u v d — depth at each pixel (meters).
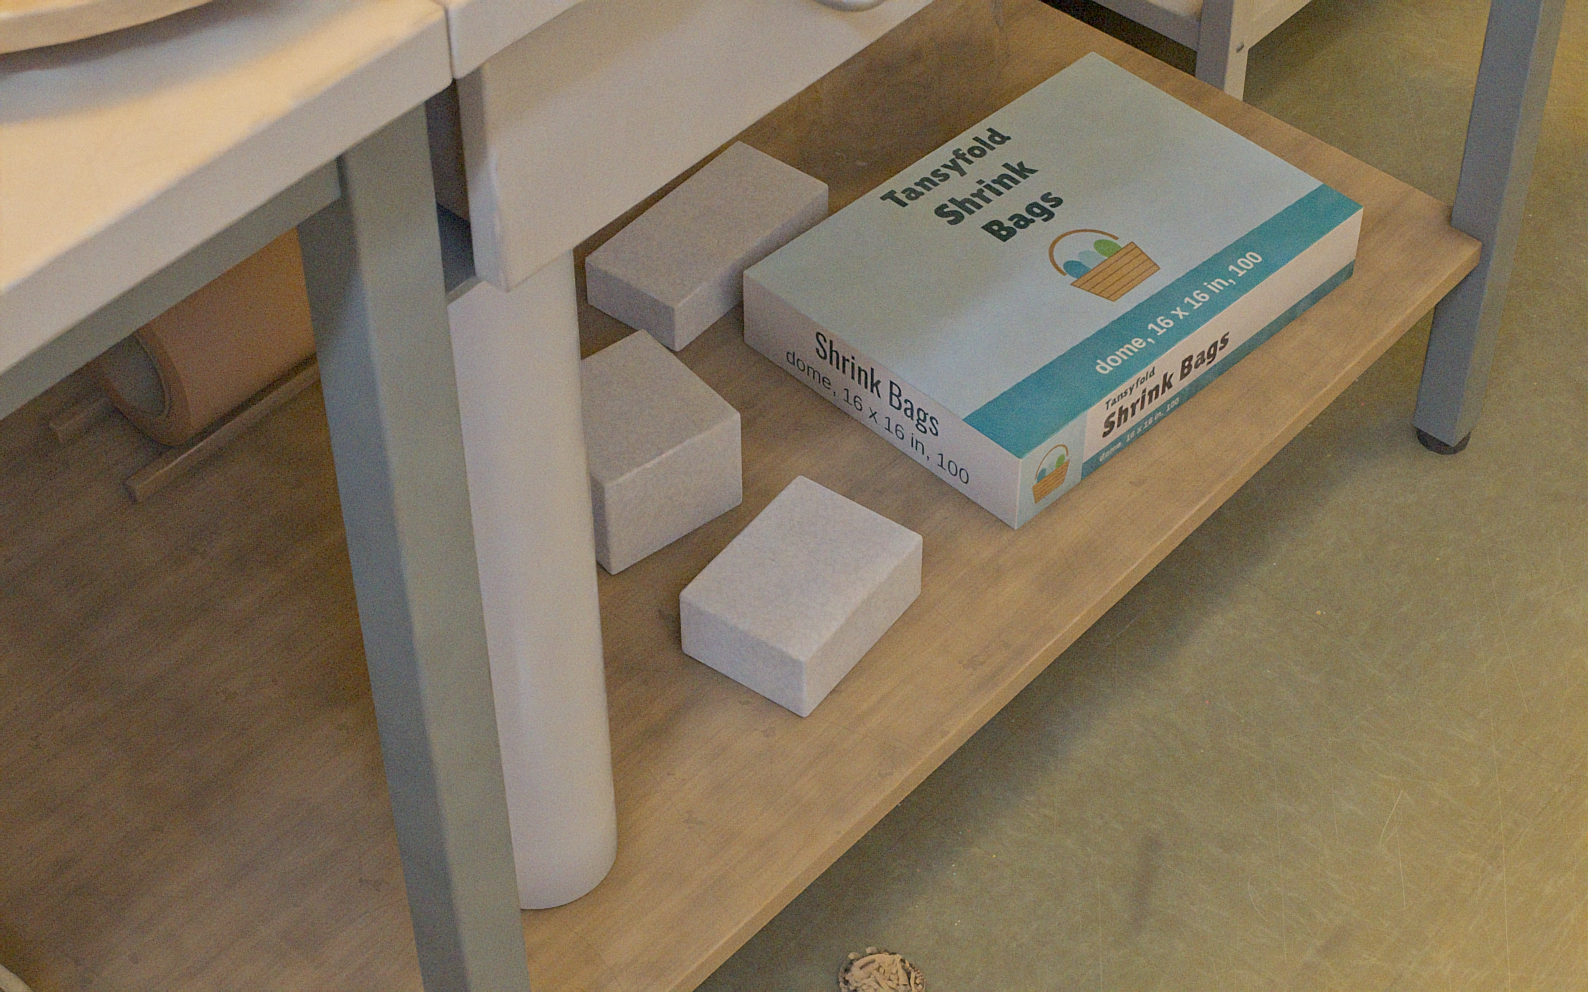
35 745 1.592
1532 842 1.793
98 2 0.841
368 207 0.976
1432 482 2.029
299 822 1.554
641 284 1.815
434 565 1.109
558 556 1.338
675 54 1.052
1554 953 1.730
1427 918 1.751
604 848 1.510
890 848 1.794
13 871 1.527
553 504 1.314
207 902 1.514
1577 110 2.348
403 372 1.036
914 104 2.017
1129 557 1.697
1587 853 1.786
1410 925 1.747
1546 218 2.244
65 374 0.904
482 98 0.981
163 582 1.684
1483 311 1.946
